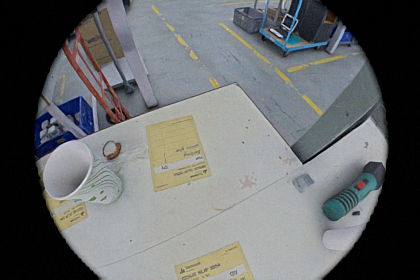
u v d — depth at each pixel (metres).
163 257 0.216
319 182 0.279
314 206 0.257
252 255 0.221
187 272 0.207
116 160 0.292
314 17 1.733
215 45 2.125
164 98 1.587
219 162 0.295
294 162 0.299
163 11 2.807
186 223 0.242
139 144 0.310
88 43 1.530
